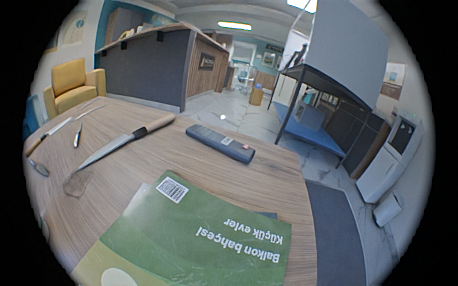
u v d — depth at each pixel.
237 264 0.089
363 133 0.909
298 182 0.229
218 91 2.831
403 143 0.324
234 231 0.124
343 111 1.378
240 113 1.837
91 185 0.107
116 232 0.075
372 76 0.486
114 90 1.485
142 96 1.415
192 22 3.182
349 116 1.222
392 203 0.316
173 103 1.364
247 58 7.054
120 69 1.238
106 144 0.184
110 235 0.068
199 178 0.194
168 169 0.192
